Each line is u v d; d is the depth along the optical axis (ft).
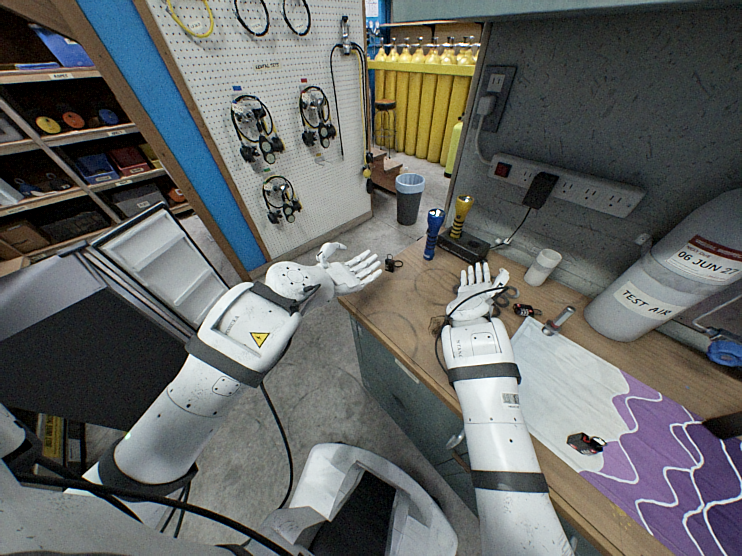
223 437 3.826
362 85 5.636
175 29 3.309
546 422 1.353
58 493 0.271
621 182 1.486
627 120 1.352
